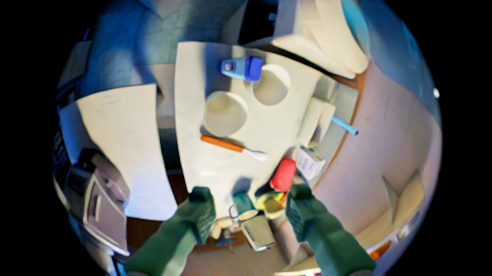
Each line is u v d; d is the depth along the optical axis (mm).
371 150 274
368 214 232
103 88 537
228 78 238
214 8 619
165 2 286
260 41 282
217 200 448
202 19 660
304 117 368
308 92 327
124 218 177
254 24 352
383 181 192
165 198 302
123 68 586
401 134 148
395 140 175
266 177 471
